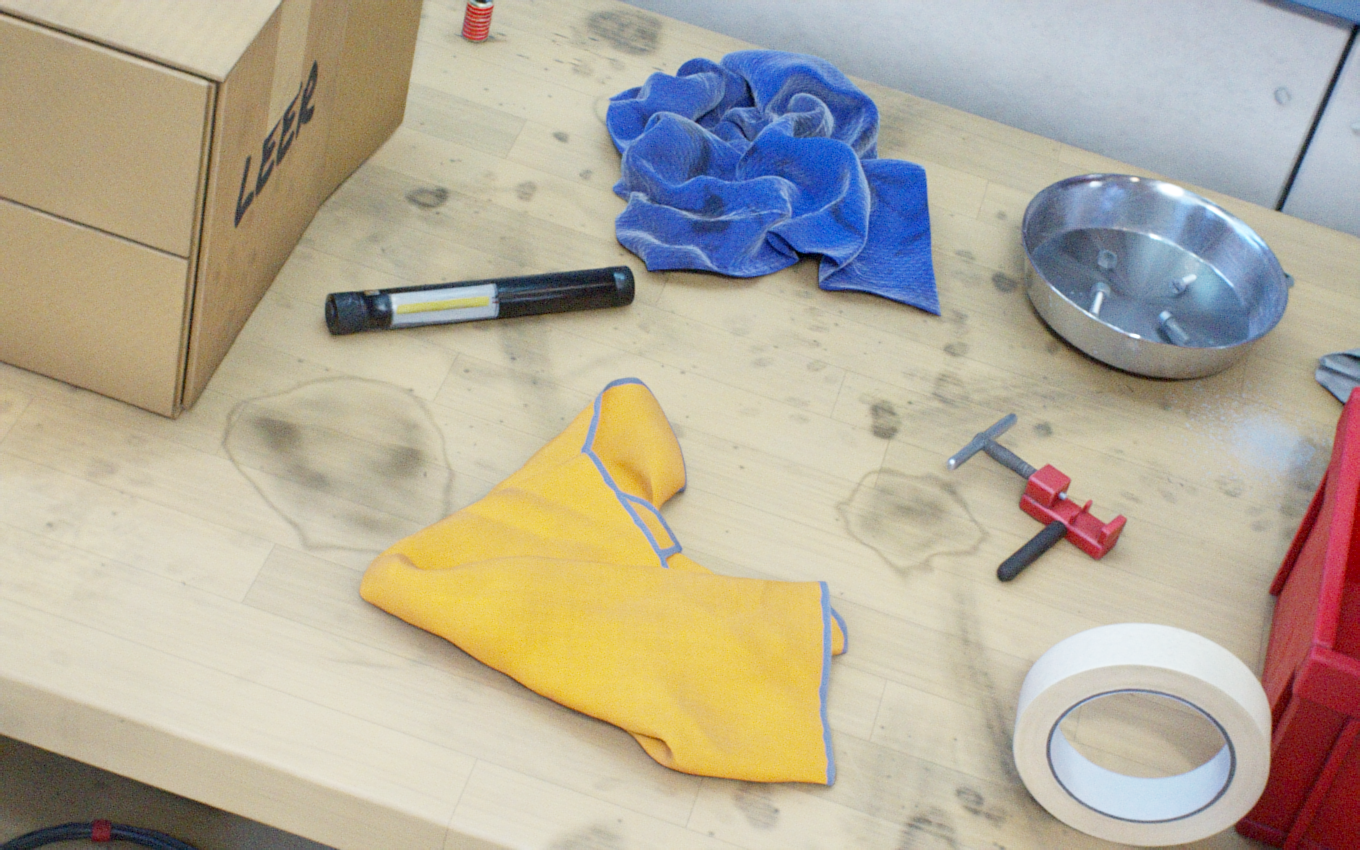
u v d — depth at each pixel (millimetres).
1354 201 1639
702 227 1467
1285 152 1631
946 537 1352
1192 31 1598
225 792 1175
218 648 1200
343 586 1243
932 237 1539
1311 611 1199
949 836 1205
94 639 1189
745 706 1219
